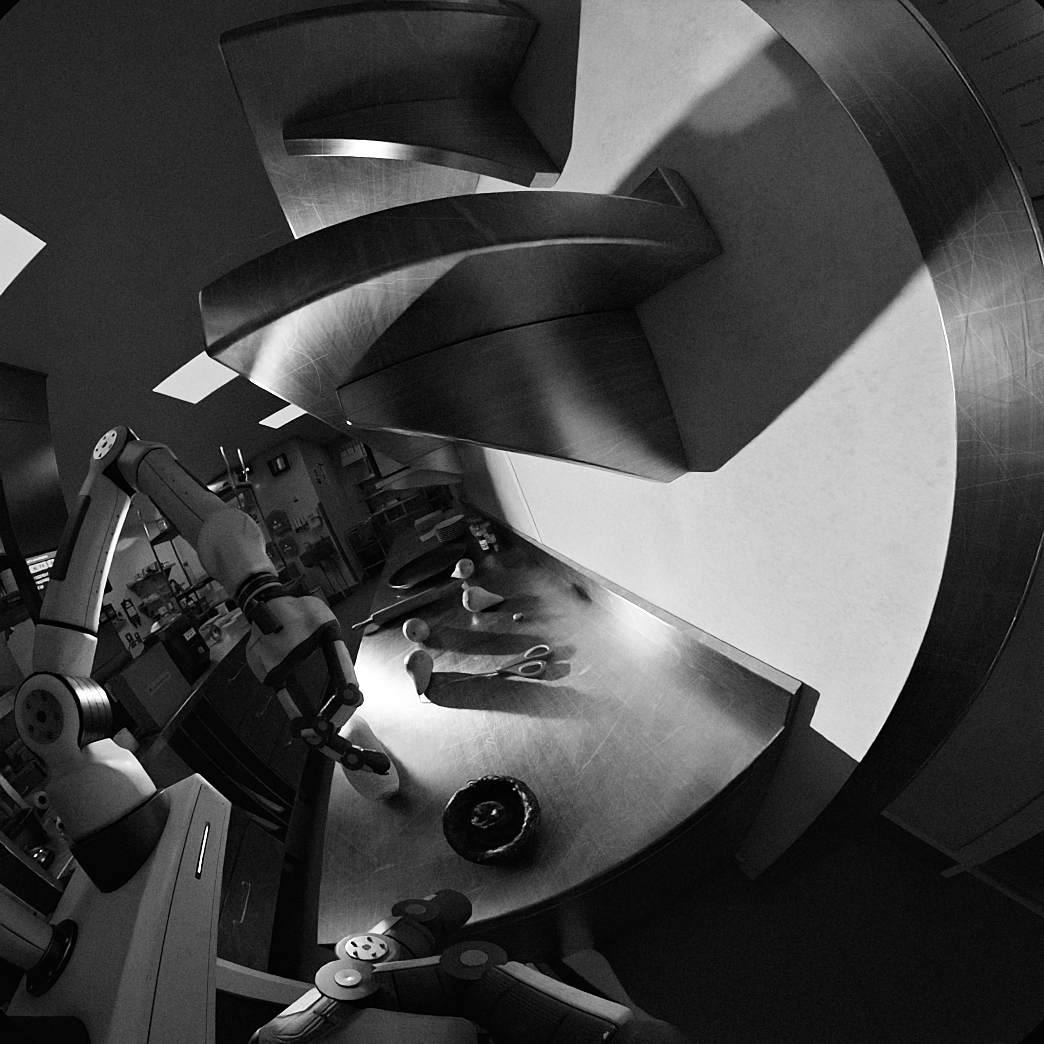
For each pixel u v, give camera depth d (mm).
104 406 736
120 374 702
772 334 143
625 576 492
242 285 66
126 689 418
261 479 3808
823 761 180
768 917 222
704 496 271
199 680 803
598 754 296
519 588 791
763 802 289
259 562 265
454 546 1335
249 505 3644
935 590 84
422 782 314
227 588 238
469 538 1423
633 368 243
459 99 144
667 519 338
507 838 204
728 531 257
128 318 515
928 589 88
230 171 350
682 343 215
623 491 399
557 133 161
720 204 115
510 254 106
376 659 671
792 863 211
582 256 123
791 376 145
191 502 247
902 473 96
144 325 627
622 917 245
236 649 1114
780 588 216
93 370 513
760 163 75
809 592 187
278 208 649
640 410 250
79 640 120
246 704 996
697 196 123
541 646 533
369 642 768
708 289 166
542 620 620
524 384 216
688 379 228
